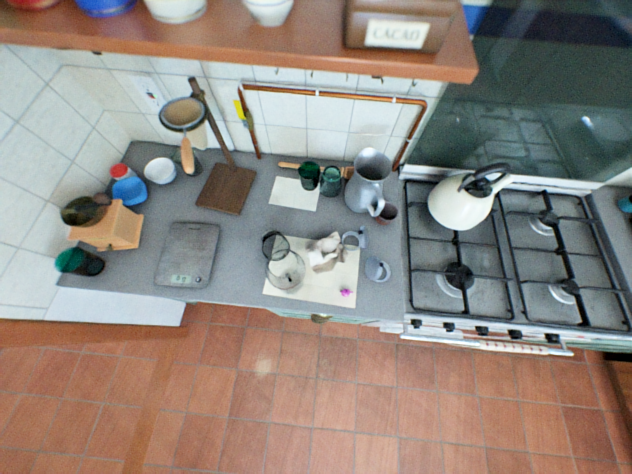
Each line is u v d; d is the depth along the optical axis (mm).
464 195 721
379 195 667
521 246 838
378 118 752
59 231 726
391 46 382
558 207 903
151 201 845
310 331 1528
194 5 404
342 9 439
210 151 937
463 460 1293
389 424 1348
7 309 621
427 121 744
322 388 1409
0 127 574
